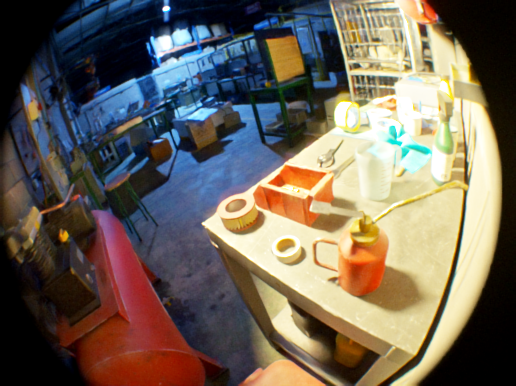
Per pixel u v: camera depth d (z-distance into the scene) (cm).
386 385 29.4
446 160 37.6
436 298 23.3
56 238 75.2
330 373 63.8
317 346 76.2
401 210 41.8
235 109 625.3
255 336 109.1
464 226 32.6
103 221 126.4
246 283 68.9
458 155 48.2
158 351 51.1
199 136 402.4
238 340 109.2
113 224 131.6
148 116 406.9
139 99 1042.8
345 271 29.8
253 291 72.2
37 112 102.1
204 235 198.3
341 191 54.1
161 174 360.1
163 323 68.2
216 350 105.9
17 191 106.8
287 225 50.1
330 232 44.4
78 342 46.6
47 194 159.3
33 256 41.4
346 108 74.8
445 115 33.3
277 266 41.4
